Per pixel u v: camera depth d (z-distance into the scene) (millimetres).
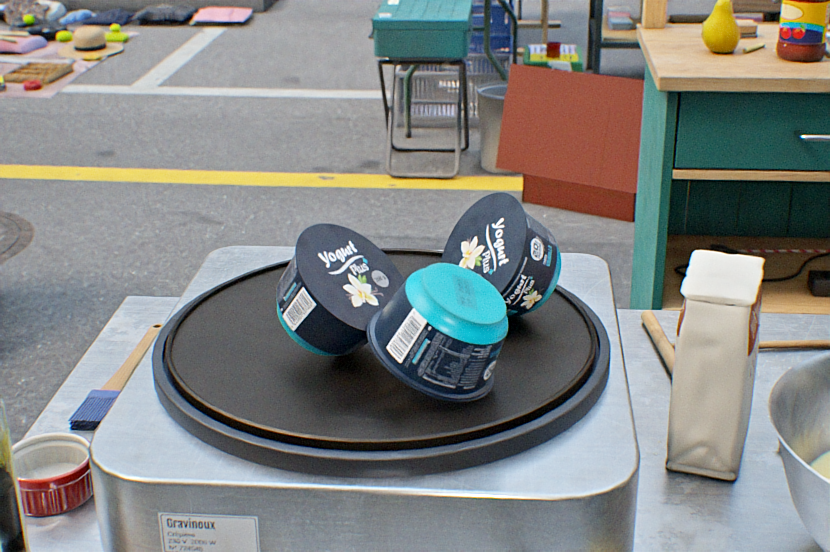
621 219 3983
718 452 980
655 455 1029
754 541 916
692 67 2128
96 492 854
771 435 1057
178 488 818
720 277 966
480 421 849
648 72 2428
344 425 847
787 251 2523
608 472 820
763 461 1019
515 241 950
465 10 4252
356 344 916
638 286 2520
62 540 927
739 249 2546
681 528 932
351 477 817
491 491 801
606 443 855
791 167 2144
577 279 1121
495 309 866
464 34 4121
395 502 807
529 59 5077
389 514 811
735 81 2072
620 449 847
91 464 847
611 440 858
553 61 4962
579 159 4009
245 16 6990
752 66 2130
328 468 817
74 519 952
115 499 835
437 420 851
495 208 987
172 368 919
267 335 980
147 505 826
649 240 2335
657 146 2240
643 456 1028
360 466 813
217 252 1193
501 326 863
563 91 4011
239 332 985
